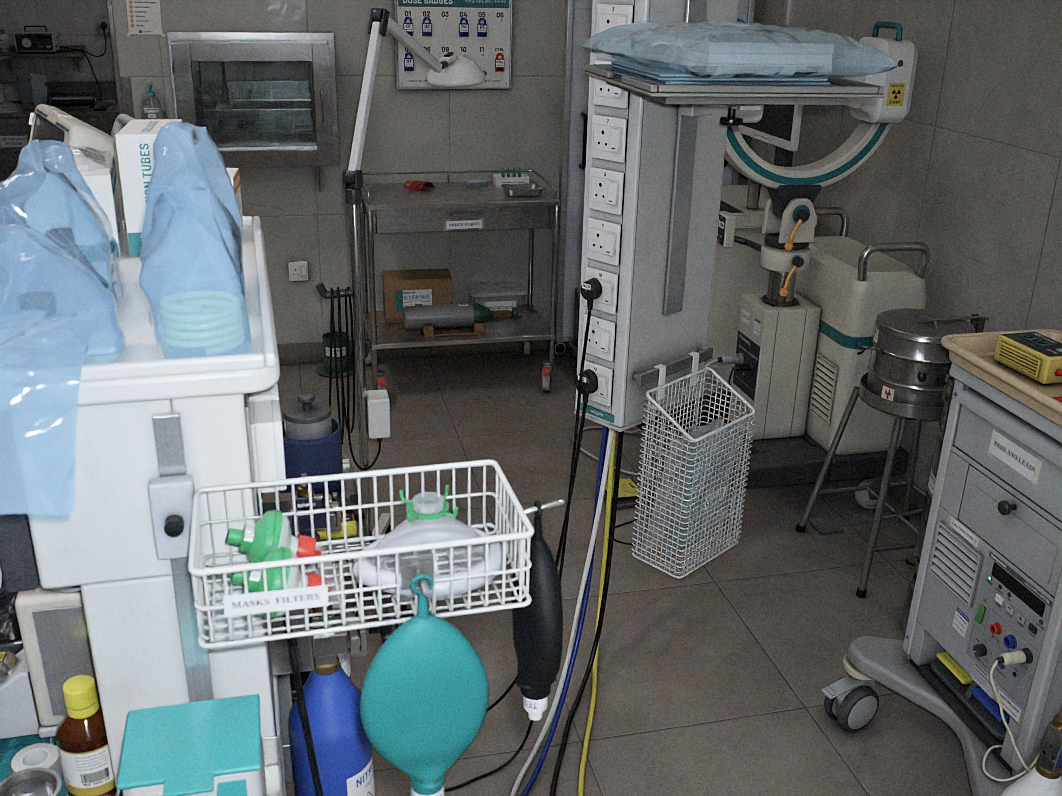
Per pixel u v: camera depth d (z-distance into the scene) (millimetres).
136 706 1049
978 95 3109
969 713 2236
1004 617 2074
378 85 4422
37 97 6333
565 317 4712
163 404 937
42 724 1177
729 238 3587
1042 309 2904
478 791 2318
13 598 1391
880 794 2334
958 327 2990
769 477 3403
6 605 1385
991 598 2111
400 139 4530
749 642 2868
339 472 1824
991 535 2099
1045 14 2806
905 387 2973
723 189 4236
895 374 2984
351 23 4302
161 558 964
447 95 4506
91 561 975
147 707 1052
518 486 3709
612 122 1995
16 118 6223
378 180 4575
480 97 4543
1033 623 1990
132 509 966
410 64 4396
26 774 1121
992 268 3103
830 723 2559
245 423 970
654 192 2056
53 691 1162
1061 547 1902
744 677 2723
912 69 3210
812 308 3455
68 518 953
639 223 2049
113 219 1235
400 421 4216
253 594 848
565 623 2933
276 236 4562
